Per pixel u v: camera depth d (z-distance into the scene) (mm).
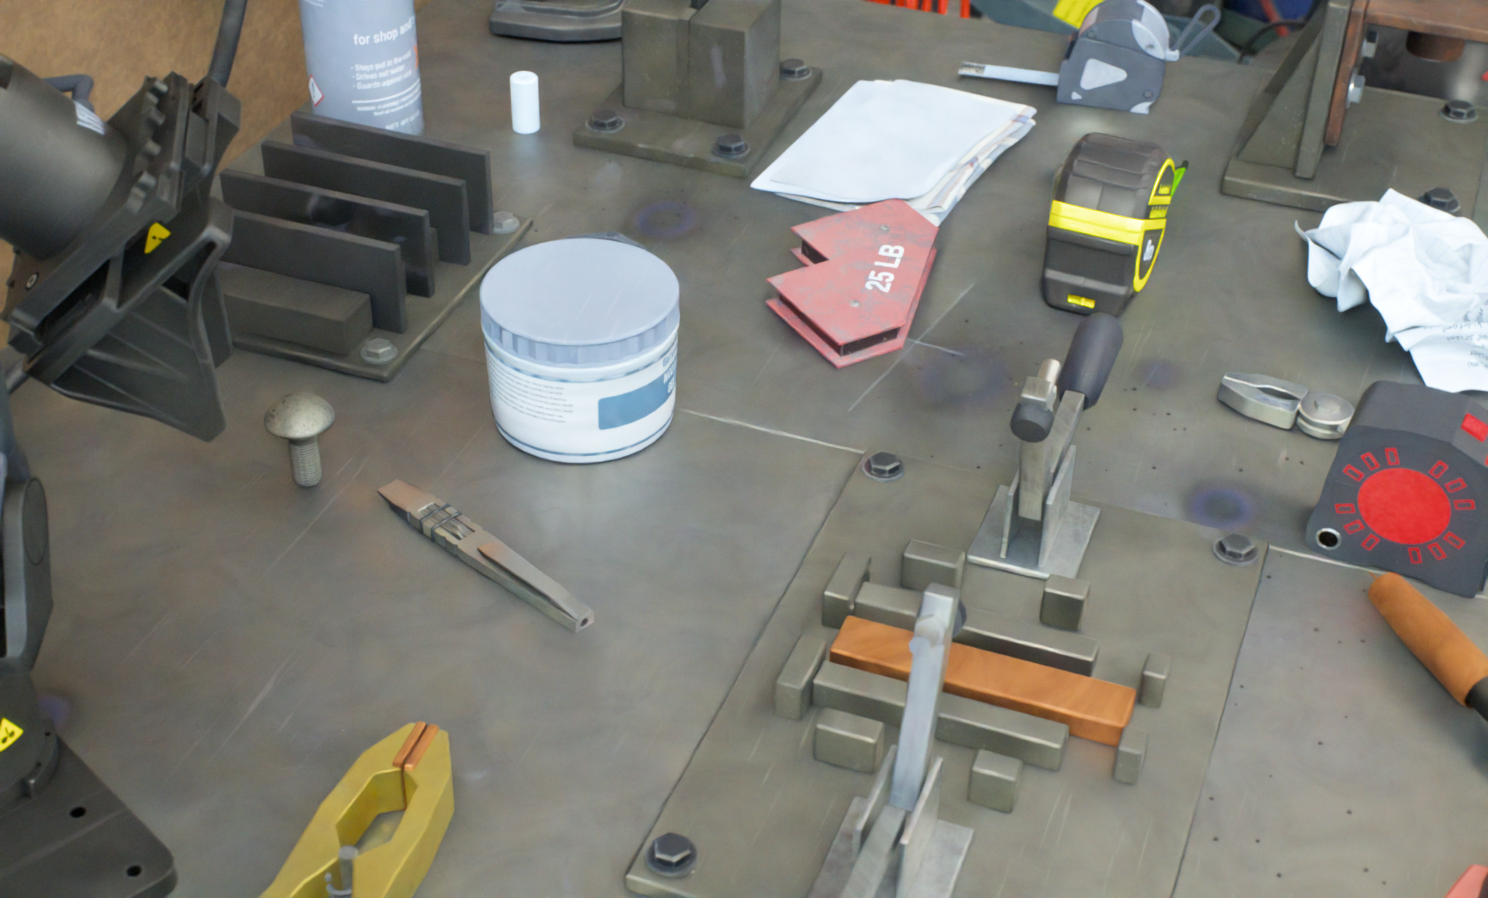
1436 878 776
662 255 1134
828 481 970
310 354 1039
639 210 1173
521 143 1236
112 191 747
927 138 1236
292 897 730
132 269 762
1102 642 869
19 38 1069
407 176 1089
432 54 1332
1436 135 1239
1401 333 1050
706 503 955
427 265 1071
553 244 1001
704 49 1211
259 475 966
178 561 915
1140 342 1071
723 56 1210
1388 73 2111
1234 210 1185
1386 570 923
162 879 753
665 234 1152
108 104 1154
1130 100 1278
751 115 1237
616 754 822
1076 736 823
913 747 745
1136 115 1280
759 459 983
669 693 851
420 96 1230
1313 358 1062
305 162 1109
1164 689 831
